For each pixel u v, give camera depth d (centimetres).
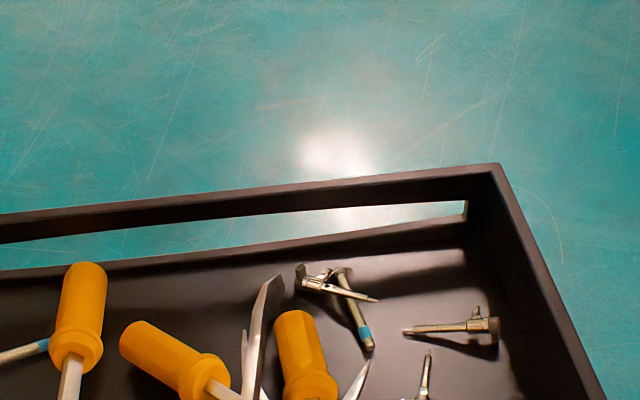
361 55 92.5
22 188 81.6
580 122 87.5
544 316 68.1
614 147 85.6
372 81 90.3
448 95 89.3
